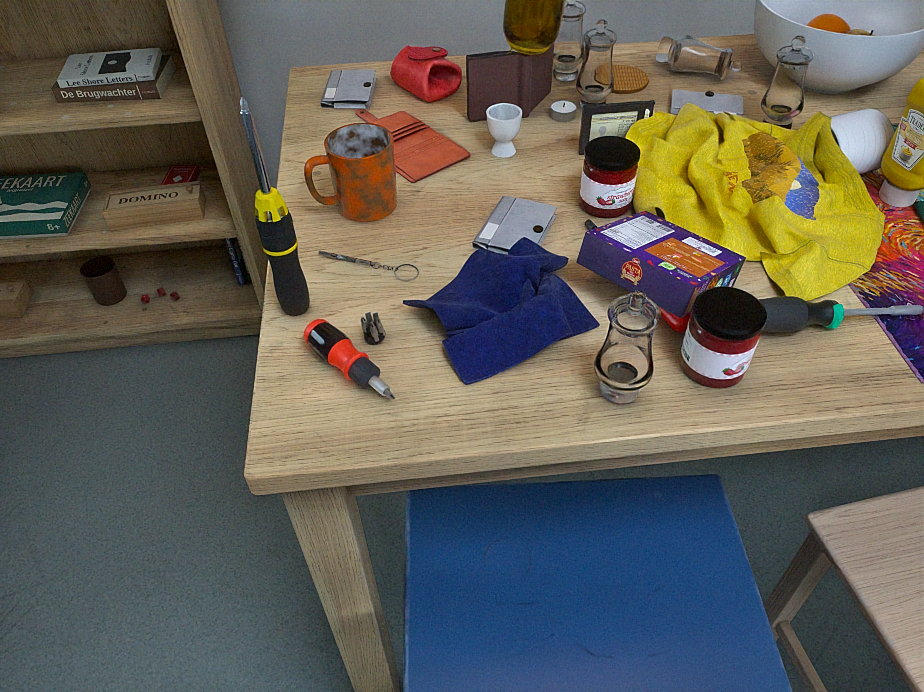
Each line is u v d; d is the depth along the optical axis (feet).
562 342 2.507
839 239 2.832
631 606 2.873
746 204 2.938
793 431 2.291
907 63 3.394
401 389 2.379
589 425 2.262
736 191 2.940
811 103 3.566
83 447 5.284
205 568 4.616
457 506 3.198
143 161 5.781
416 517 3.165
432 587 2.945
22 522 4.874
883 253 2.783
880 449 5.115
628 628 2.814
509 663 2.735
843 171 2.930
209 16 4.745
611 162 2.790
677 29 5.516
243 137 5.419
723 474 5.003
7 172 5.723
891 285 2.660
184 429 5.374
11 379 5.752
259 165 2.205
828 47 3.294
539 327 2.393
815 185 2.971
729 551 3.024
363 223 2.992
